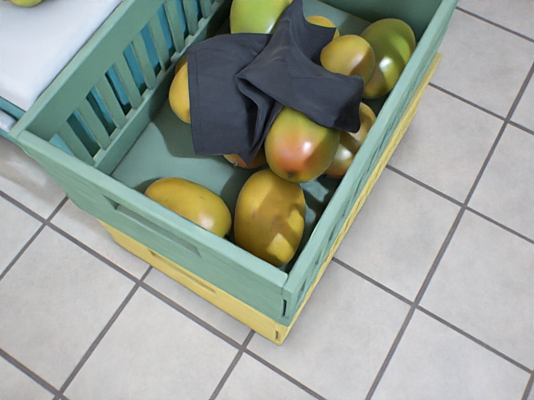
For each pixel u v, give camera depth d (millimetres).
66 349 806
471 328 815
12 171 928
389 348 804
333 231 583
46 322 823
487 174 921
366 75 650
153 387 784
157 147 710
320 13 800
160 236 539
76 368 796
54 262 862
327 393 779
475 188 911
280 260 603
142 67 650
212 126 612
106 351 805
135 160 702
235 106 611
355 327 817
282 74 572
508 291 838
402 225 884
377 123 502
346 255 864
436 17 552
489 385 782
